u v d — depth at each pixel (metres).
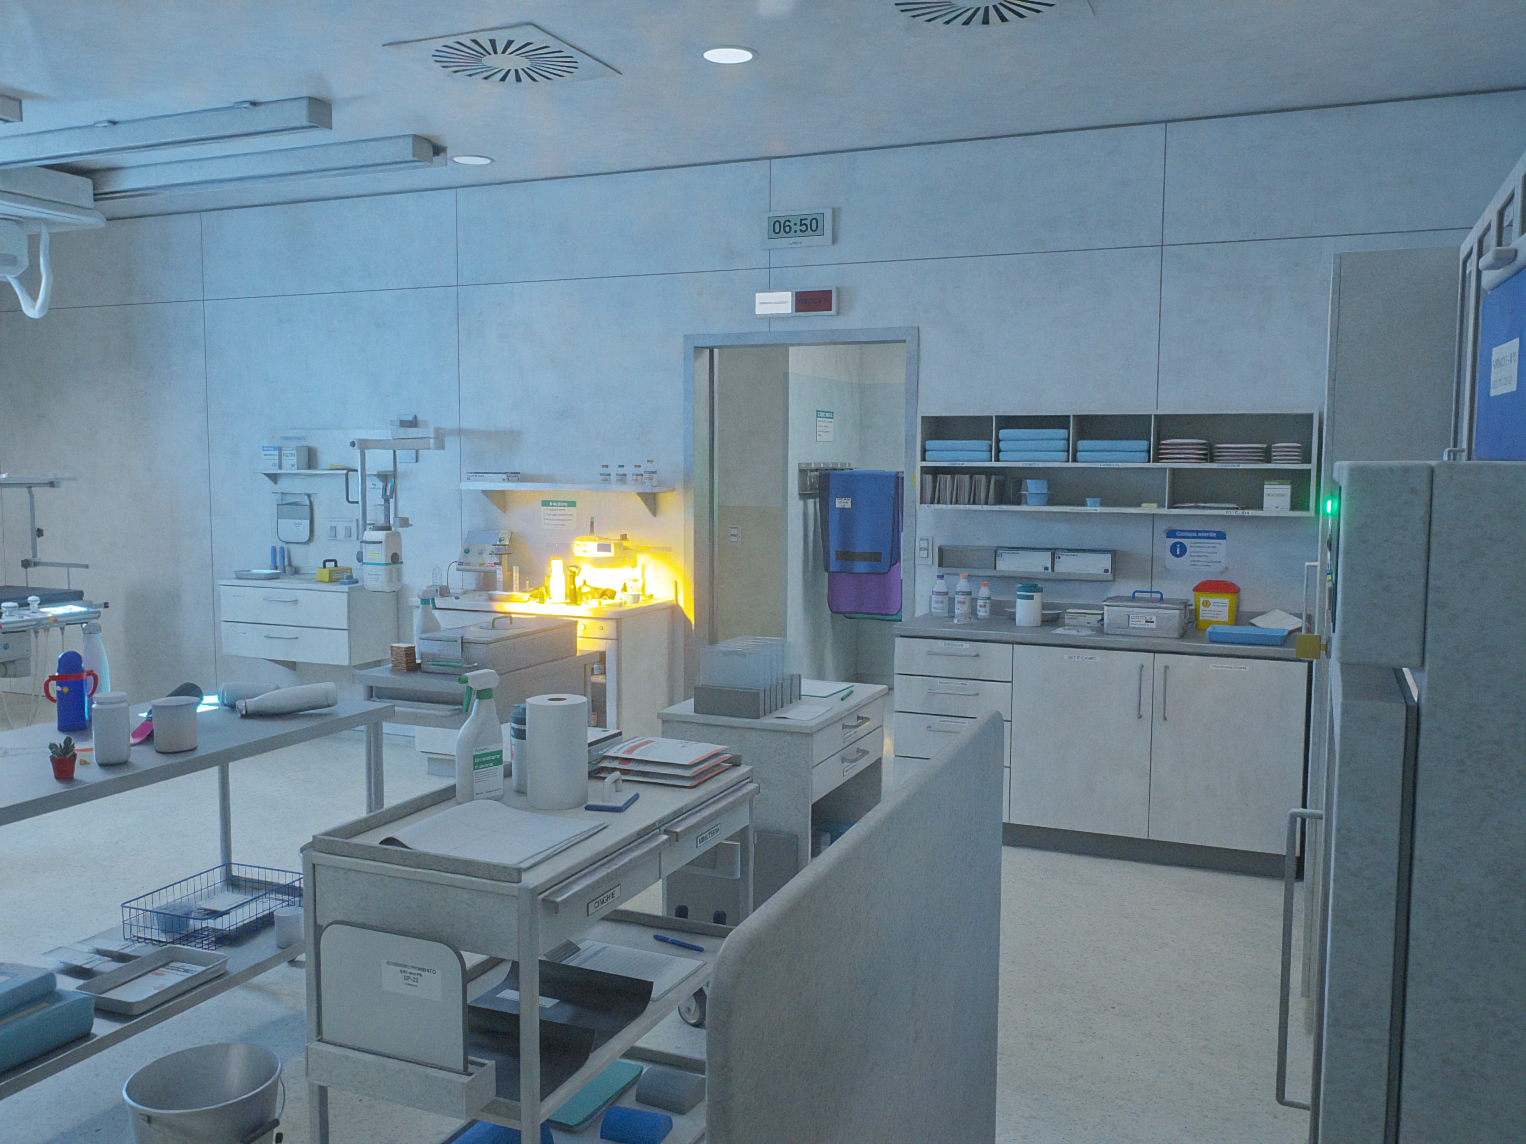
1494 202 2.668
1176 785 5.003
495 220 6.650
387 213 6.912
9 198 6.004
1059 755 5.173
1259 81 4.789
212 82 4.871
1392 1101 1.000
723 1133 1.099
